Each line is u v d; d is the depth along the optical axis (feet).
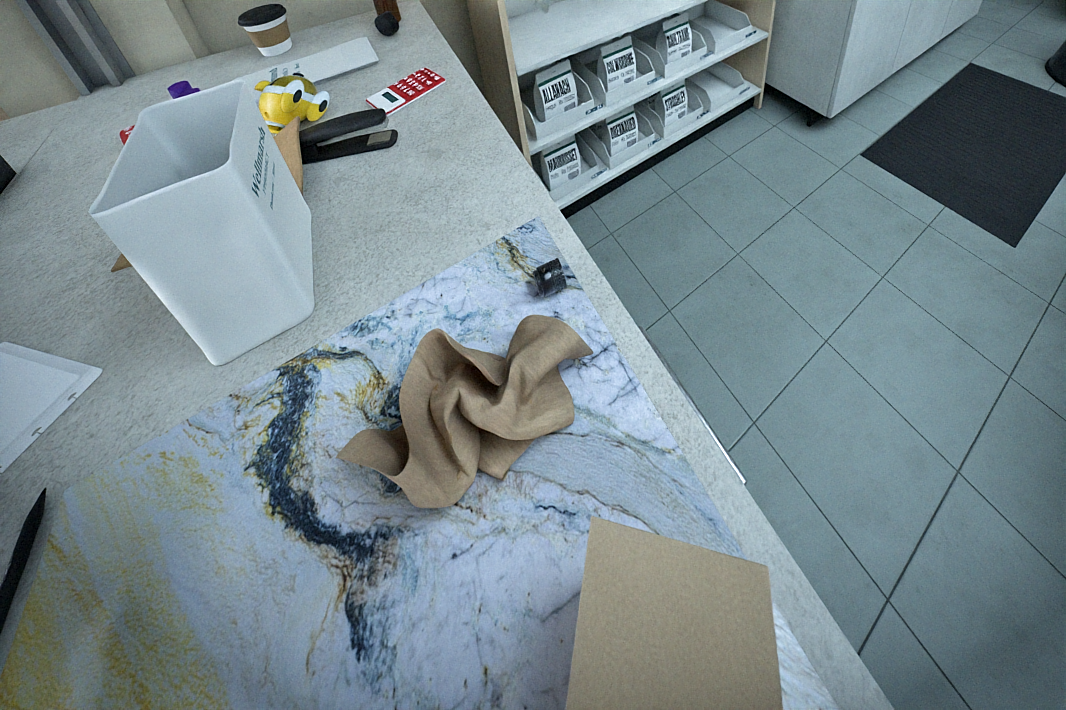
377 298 1.553
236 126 1.370
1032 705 2.324
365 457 1.046
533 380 1.174
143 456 1.201
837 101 5.891
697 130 6.132
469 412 1.101
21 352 1.461
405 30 3.412
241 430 1.238
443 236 1.760
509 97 4.154
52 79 2.828
